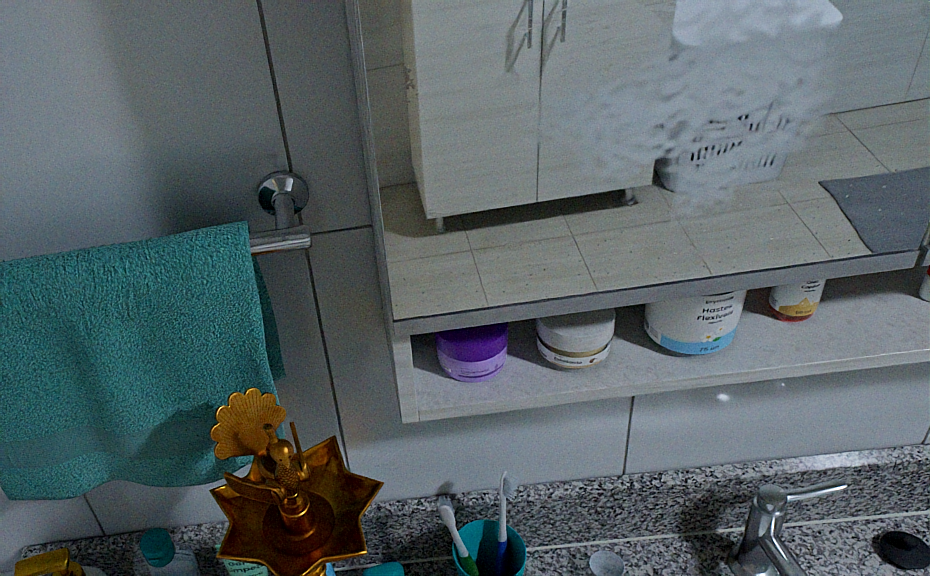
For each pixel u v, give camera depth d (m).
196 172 0.742
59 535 1.079
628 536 1.063
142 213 0.768
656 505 1.023
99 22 0.655
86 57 0.673
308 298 0.836
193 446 0.829
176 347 0.756
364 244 0.795
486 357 0.755
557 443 0.983
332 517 0.760
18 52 0.670
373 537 1.058
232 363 0.775
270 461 0.722
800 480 0.995
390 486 1.029
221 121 0.710
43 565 0.964
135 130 0.714
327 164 0.739
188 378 0.780
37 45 0.666
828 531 1.035
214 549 1.068
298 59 0.677
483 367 0.763
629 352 0.775
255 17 0.655
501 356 0.767
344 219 0.776
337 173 0.745
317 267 0.812
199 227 0.779
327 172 0.744
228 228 0.698
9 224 0.774
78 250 0.715
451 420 0.955
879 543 1.017
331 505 0.767
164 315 0.733
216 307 0.728
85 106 0.700
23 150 0.725
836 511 1.033
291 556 0.736
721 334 0.737
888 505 1.026
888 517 1.037
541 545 1.073
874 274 0.794
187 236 0.703
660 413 0.952
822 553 1.018
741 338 0.766
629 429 0.972
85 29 0.659
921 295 0.764
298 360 0.891
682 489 1.004
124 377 0.769
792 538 1.036
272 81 0.691
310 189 0.755
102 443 0.838
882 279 0.788
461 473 1.016
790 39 0.529
